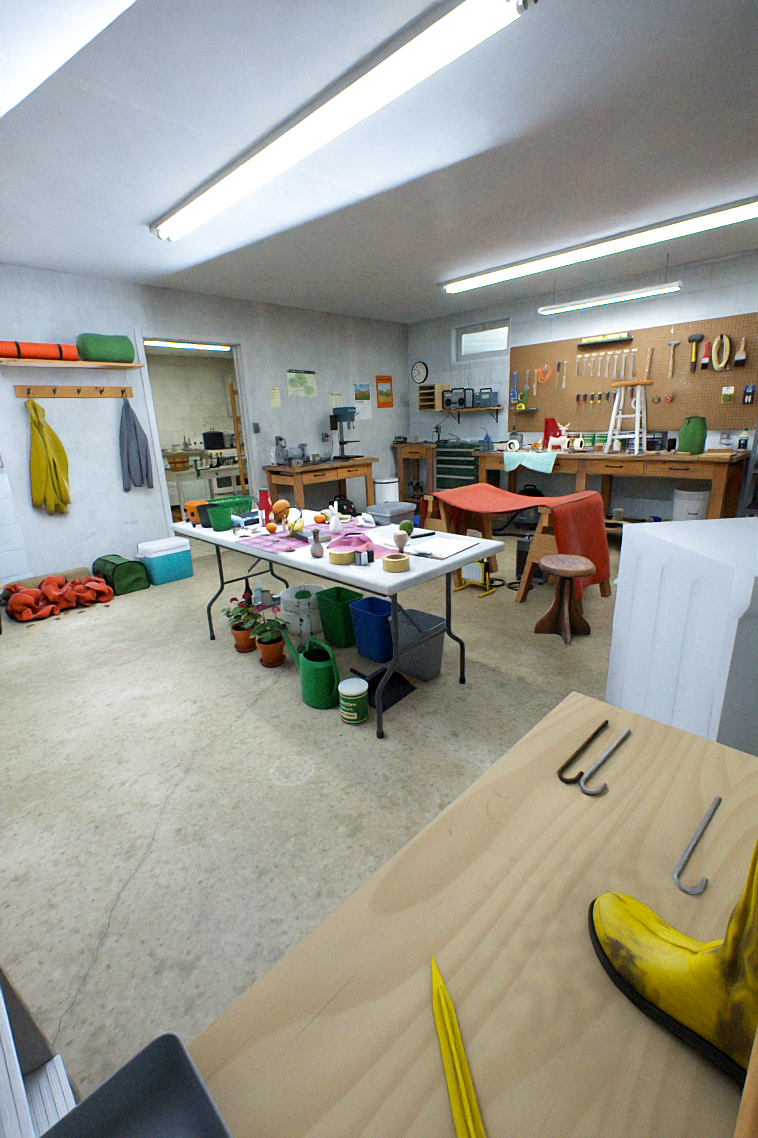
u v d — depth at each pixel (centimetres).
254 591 365.8
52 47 156.9
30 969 124.0
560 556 295.5
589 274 448.1
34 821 171.1
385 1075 38.8
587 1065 38.9
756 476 423.0
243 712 230.4
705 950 39.5
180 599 384.2
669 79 184.8
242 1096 38.0
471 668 261.6
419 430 676.1
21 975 122.7
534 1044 40.3
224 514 263.8
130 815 172.0
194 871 149.3
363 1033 41.5
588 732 79.0
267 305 504.7
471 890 53.6
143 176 239.8
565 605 287.0
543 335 527.7
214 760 198.3
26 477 386.6
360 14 149.1
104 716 231.9
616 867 55.6
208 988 118.2
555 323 516.0
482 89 186.0
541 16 152.8
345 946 48.4
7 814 174.8
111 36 153.5
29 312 370.1
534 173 253.4
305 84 179.1
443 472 603.6
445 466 595.2
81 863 153.7
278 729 216.6
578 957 46.6
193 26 151.0
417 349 647.1
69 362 368.5
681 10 152.7
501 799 66.0
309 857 152.5
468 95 189.2
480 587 382.8
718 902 51.2
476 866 56.4
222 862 152.0
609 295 426.0
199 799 178.0
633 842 58.7
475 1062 39.4
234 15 147.6
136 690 253.7
